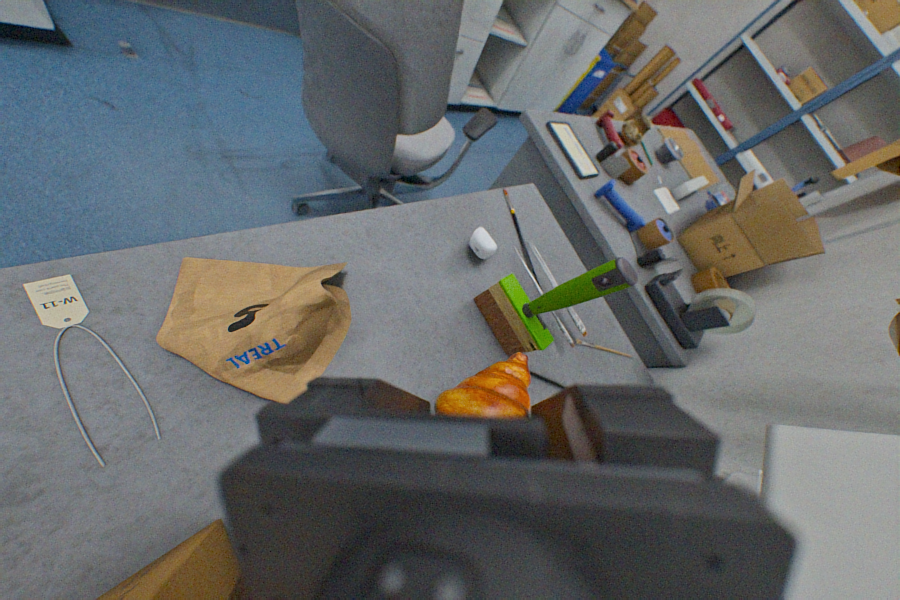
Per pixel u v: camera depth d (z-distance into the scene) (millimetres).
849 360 380
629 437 56
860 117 1987
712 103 2291
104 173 856
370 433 54
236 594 187
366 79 539
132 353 219
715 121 2308
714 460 54
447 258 415
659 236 636
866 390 328
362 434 54
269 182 1101
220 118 1097
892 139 1924
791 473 169
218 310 241
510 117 2306
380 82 540
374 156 704
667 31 2588
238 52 1247
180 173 959
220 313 237
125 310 226
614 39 2584
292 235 314
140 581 160
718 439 53
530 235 540
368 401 78
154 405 215
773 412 364
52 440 186
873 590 114
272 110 1225
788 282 683
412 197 1447
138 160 912
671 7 2509
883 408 300
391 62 498
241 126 1128
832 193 1291
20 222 733
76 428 193
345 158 718
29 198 757
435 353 348
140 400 212
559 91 2252
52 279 212
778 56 2161
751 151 2317
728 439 360
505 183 762
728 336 590
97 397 202
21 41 873
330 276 249
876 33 1644
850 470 156
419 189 959
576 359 475
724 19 2299
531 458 55
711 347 584
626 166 733
